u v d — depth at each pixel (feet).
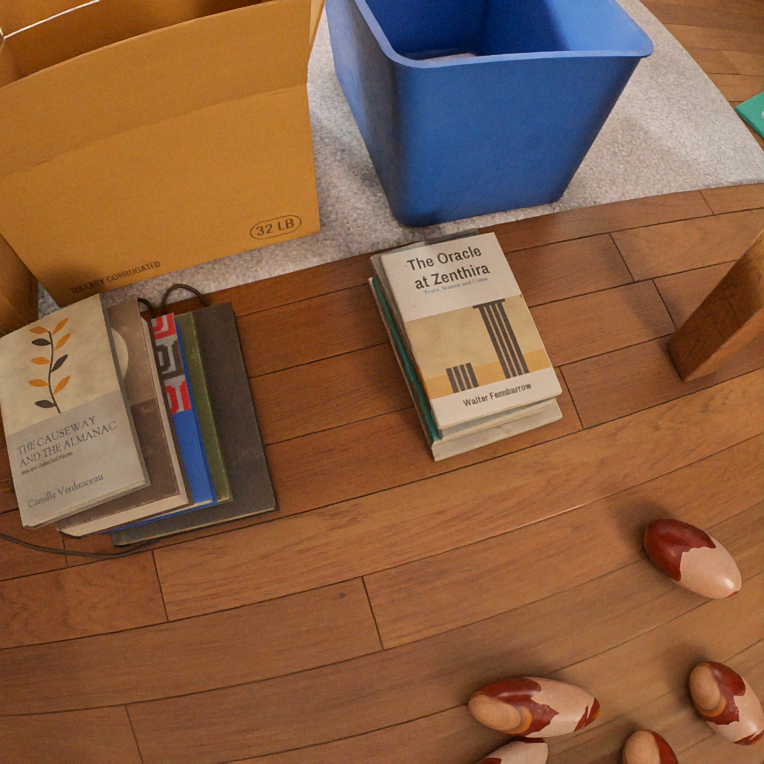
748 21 3.499
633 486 2.221
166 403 2.045
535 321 2.456
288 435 2.286
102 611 2.039
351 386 2.354
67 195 1.894
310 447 2.270
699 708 1.790
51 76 1.261
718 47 3.283
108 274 2.381
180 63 1.440
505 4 2.551
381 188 2.669
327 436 2.285
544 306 2.481
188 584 2.086
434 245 2.256
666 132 2.870
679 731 1.857
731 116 2.970
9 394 1.806
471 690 1.956
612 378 2.369
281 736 1.896
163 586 2.081
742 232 2.663
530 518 2.175
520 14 2.463
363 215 2.614
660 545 1.978
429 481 2.226
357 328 2.440
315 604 2.068
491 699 1.784
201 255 2.477
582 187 2.694
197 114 1.778
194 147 1.909
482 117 1.946
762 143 2.928
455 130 1.986
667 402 2.334
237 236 2.436
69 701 1.906
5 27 1.970
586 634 2.017
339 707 1.938
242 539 2.148
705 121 2.930
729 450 2.256
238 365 2.264
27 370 1.836
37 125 1.467
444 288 2.191
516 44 2.605
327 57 3.016
